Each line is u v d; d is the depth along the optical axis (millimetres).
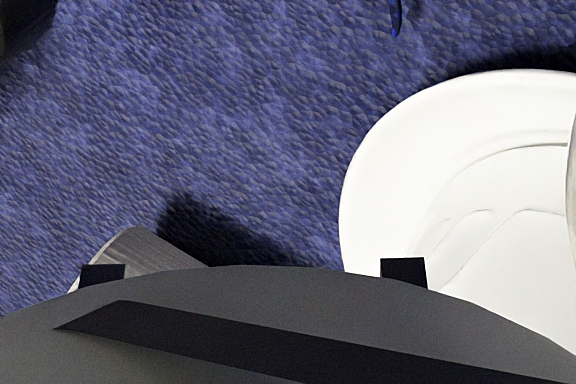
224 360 105
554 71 300
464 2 321
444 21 327
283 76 358
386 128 328
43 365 116
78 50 384
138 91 383
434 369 95
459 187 323
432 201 334
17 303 468
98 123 398
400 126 327
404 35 334
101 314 120
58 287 453
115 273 156
